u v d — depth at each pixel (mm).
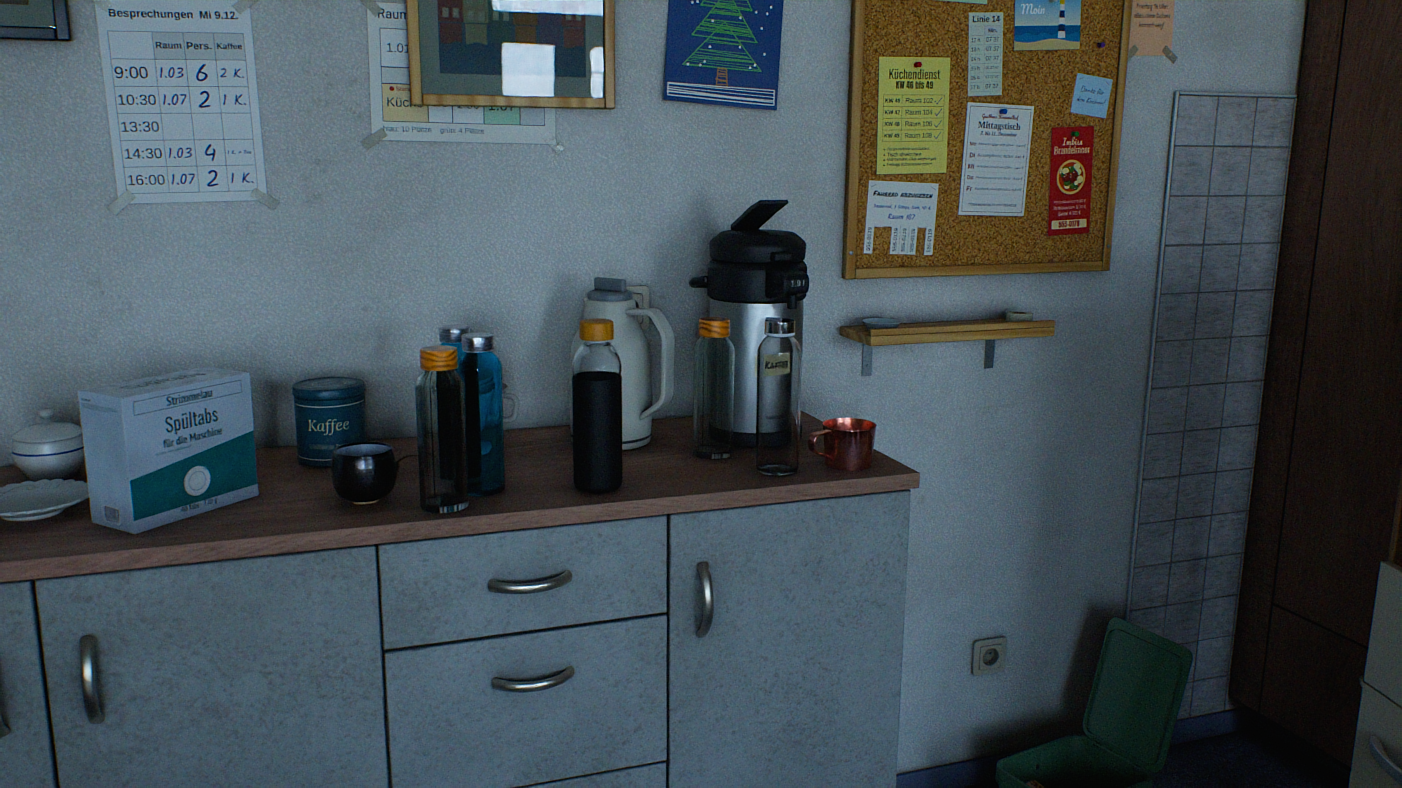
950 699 2444
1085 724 2344
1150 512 2515
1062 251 2294
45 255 1703
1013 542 2415
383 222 1856
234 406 1546
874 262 2158
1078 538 2472
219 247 1781
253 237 1795
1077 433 2413
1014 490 2388
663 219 2013
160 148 1725
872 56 2071
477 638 1573
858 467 1748
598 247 1984
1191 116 2337
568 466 1757
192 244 1767
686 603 1661
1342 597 2388
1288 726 2543
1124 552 2523
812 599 1732
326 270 1841
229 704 1469
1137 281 2385
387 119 1824
